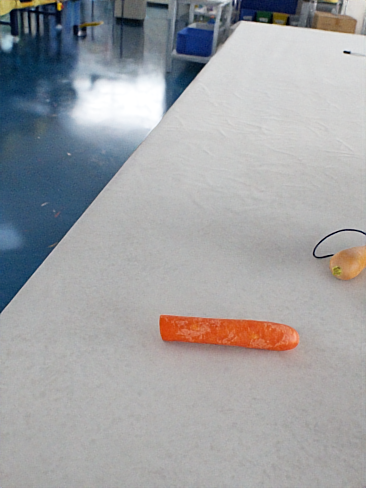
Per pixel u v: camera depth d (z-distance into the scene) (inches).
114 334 27.79
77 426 22.30
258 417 23.70
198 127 62.13
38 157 135.17
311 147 59.59
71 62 243.13
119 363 25.92
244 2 419.35
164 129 60.33
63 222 105.60
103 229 37.80
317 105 78.10
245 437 22.62
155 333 28.21
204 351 27.27
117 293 31.06
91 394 23.95
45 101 181.57
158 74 238.61
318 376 26.43
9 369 24.78
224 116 67.61
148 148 54.07
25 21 342.68
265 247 37.78
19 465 20.42
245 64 102.11
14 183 119.73
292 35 151.02
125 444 21.76
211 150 55.45
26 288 30.56
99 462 20.89
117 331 28.03
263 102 76.43
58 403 23.32
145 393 24.35
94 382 24.63
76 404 23.37
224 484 20.51
